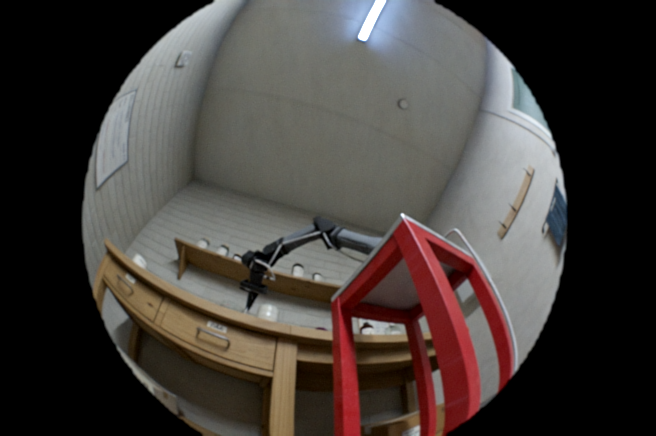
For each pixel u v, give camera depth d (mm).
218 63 1370
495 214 1365
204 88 1496
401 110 1764
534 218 821
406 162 2102
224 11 661
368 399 842
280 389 410
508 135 1138
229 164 2096
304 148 2031
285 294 1397
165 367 534
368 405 798
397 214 2499
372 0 884
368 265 426
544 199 675
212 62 1315
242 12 930
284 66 1506
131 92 416
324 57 1461
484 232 1483
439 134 1876
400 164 2119
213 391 603
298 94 1696
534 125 621
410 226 343
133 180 941
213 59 1292
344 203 2411
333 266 1814
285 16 1098
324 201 2394
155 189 1337
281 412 338
